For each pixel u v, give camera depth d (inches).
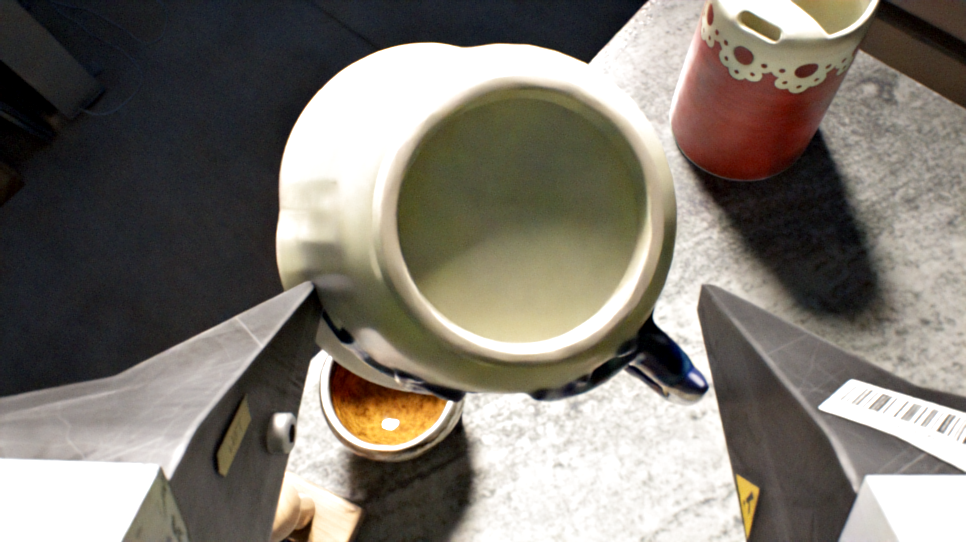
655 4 18.44
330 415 13.35
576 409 14.92
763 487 3.76
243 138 61.60
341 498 14.21
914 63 20.78
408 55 5.62
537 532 14.14
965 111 16.41
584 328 3.76
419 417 14.56
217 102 63.30
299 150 5.51
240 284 56.65
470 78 3.60
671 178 3.92
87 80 62.55
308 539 13.92
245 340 4.08
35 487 2.71
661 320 15.39
